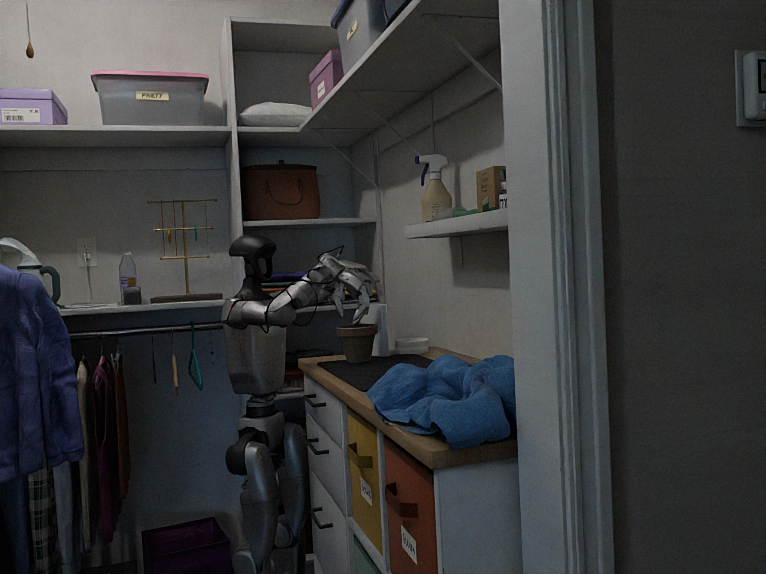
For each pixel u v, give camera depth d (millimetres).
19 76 2627
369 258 2813
